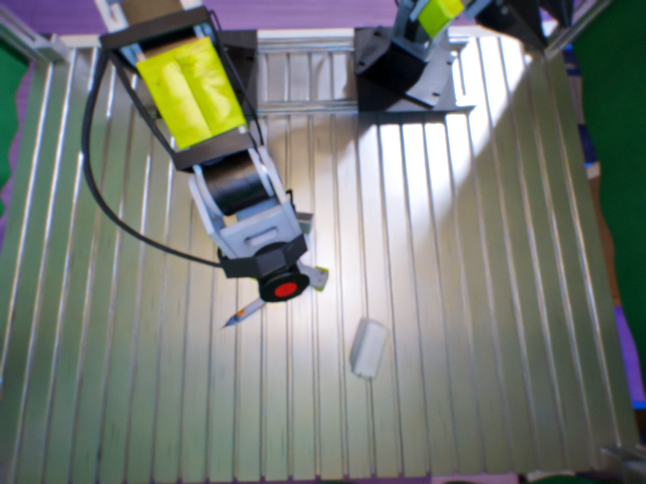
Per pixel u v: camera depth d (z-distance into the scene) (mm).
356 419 478
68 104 589
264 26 1465
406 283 518
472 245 530
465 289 519
